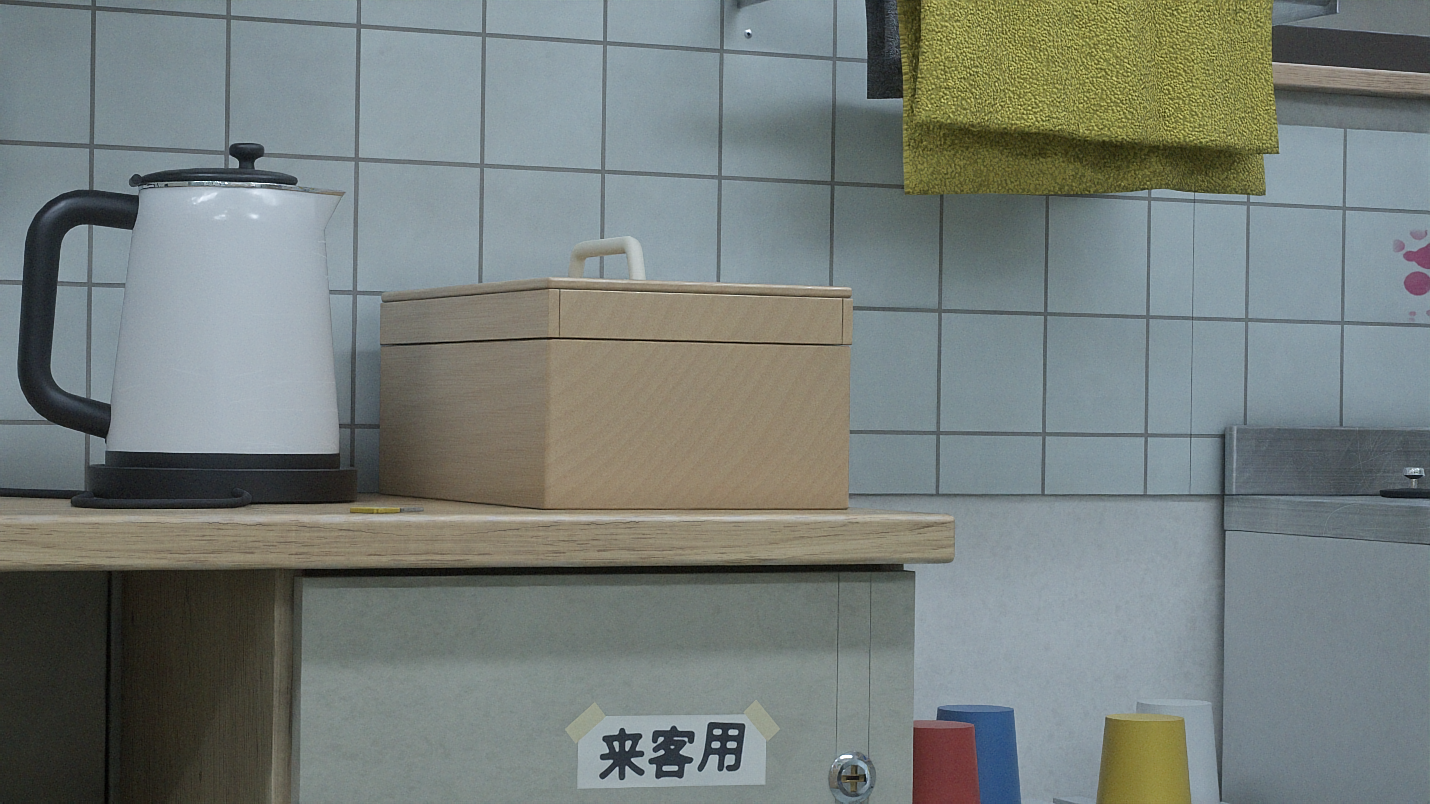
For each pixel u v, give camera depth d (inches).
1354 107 105.46
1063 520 100.70
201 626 78.59
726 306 79.29
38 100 86.39
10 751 85.03
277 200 79.95
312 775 72.27
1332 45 109.83
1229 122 92.71
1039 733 100.37
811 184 96.55
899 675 78.79
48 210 80.16
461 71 91.65
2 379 86.01
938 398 98.50
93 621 85.97
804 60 96.42
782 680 77.40
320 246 81.46
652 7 94.24
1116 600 101.57
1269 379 103.82
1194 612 102.85
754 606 77.06
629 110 93.94
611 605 75.43
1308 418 104.50
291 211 80.25
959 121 88.89
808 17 96.47
